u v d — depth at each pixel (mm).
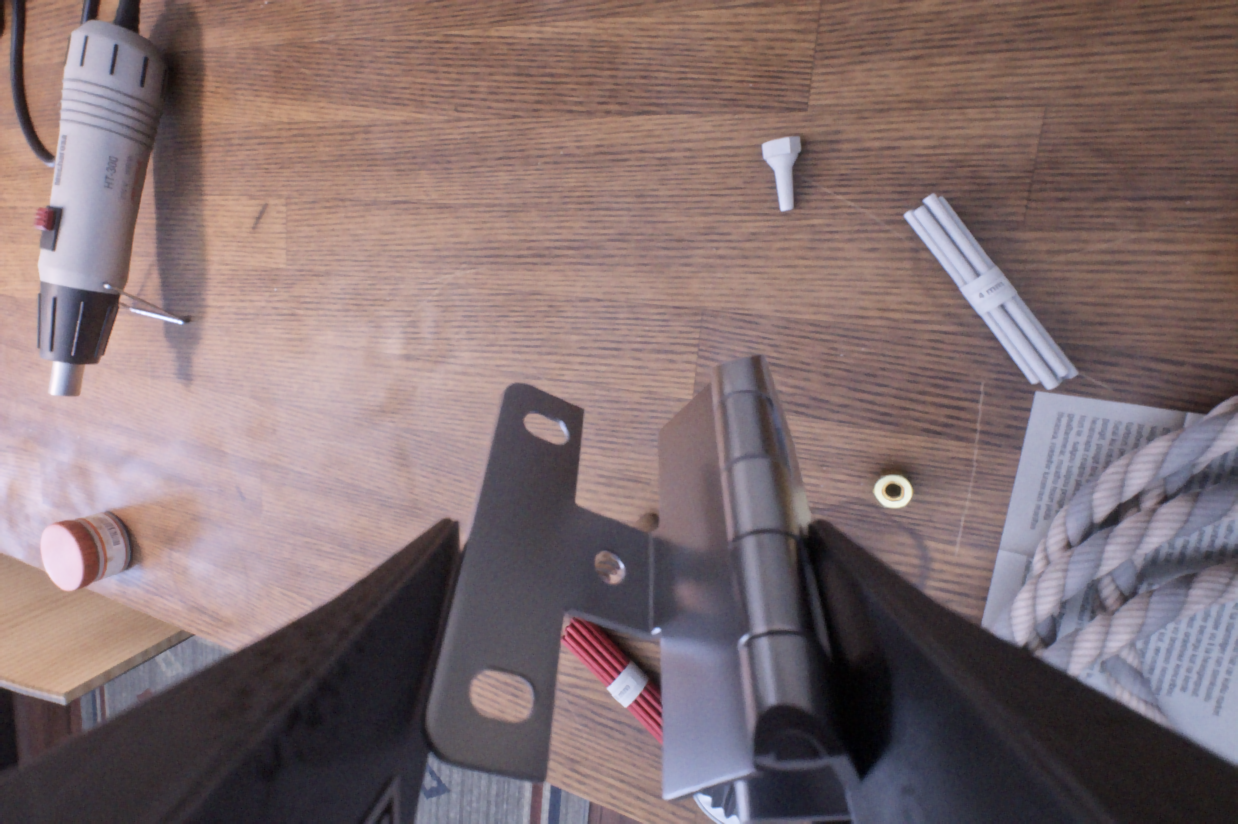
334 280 349
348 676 64
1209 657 217
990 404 234
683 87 262
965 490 241
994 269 218
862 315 247
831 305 251
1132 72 206
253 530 402
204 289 391
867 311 246
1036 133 218
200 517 421
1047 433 228
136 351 425
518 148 295
